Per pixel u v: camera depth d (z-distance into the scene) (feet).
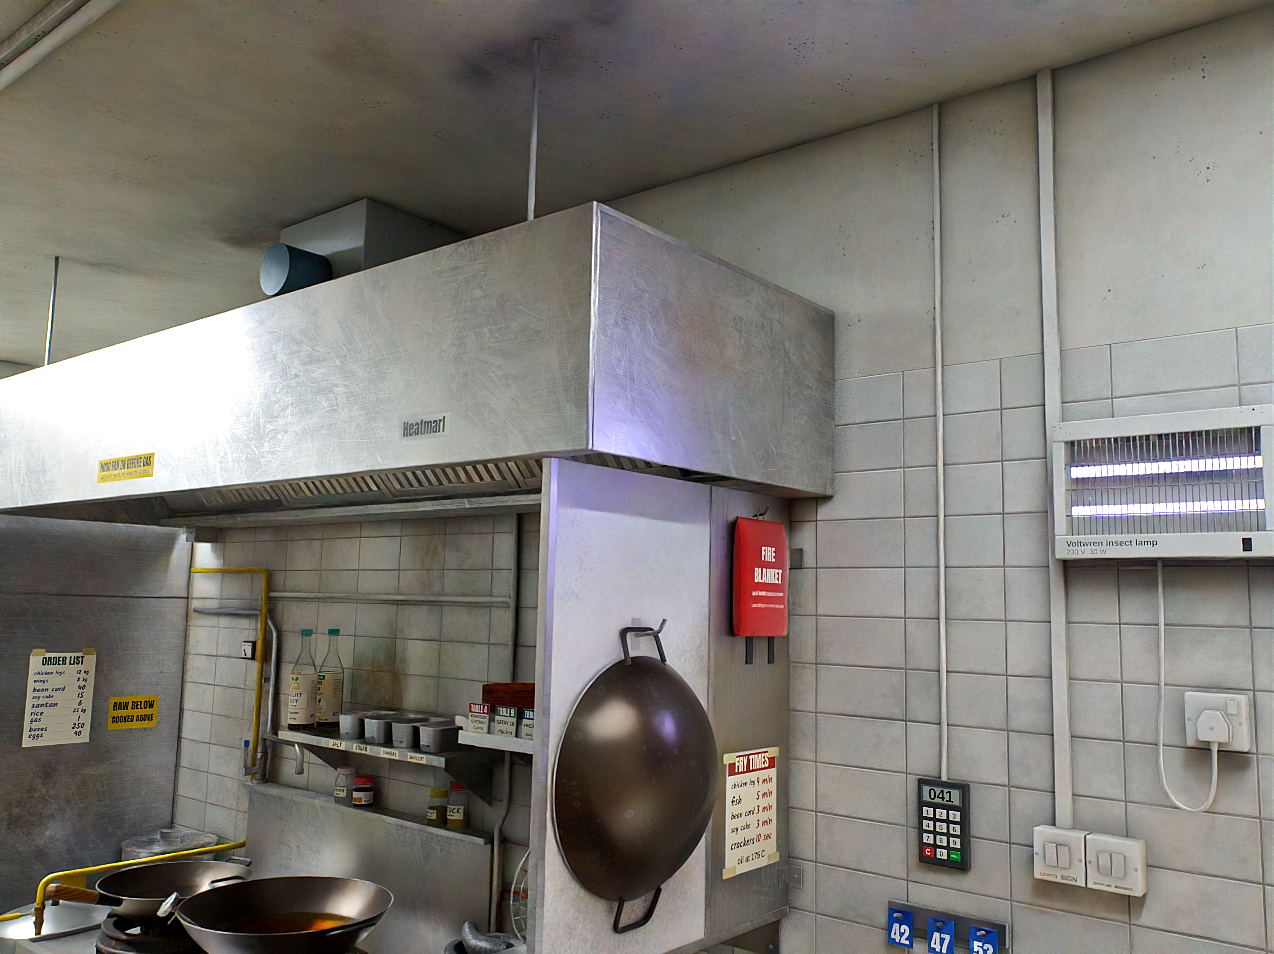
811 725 7.210
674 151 7.961
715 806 6.587
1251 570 5.641
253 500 11.076
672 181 8.524
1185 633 5.809
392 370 6.445
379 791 10.060
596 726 5.564
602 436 5.432
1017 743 6.320
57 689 11.531
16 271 11.341
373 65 6.784
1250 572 5.643
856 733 6.992
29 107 7.487
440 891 9.133
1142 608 5.962
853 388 7.291
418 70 6.834
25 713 11.269
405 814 9.673
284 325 7.285
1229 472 5.724
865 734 6.950
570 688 5.650
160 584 12.484
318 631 10.975
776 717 7.189
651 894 6.063
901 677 6.834
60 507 11.405
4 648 11.153
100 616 11.931
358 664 10.484
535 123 6.342
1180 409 5.951
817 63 6.629
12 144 8.115
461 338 6.062
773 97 7.083
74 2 5.951
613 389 5.522
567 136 7.748
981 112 6.913
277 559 11.612
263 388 7.368
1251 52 5.921
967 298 6.833
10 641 11.202
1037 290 6.546
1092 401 6.262
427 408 6.188
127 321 13.317
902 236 7.180
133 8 6.189
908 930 6.510
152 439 8.338
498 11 6.130
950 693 6.616
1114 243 6.282
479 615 9.443
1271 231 5.758
